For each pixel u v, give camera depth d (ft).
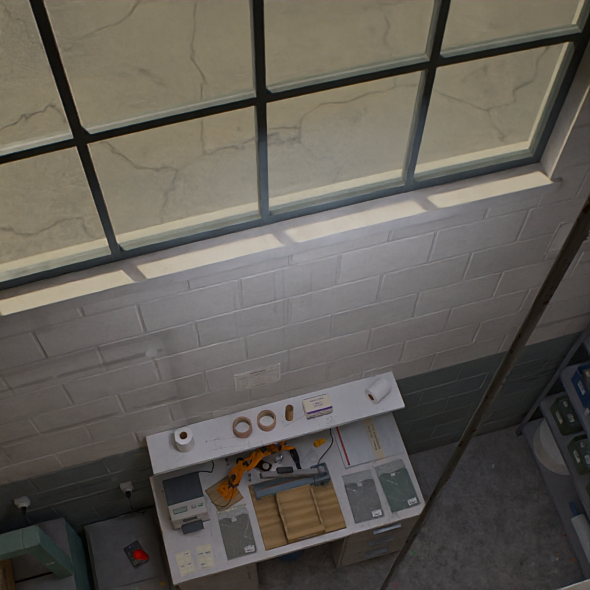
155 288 8.756
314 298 9.896
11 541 11.298
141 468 13.226
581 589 6.187
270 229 8.700
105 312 8.908
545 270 10.920
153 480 13.507
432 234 9.323
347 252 9.189
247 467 12.756
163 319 9.365
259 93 6.983
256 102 7.074
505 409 15.743
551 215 9.664
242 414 12.238
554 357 13.964
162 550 14.530
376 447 13.602
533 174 8.978
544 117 8.438
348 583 15.555
